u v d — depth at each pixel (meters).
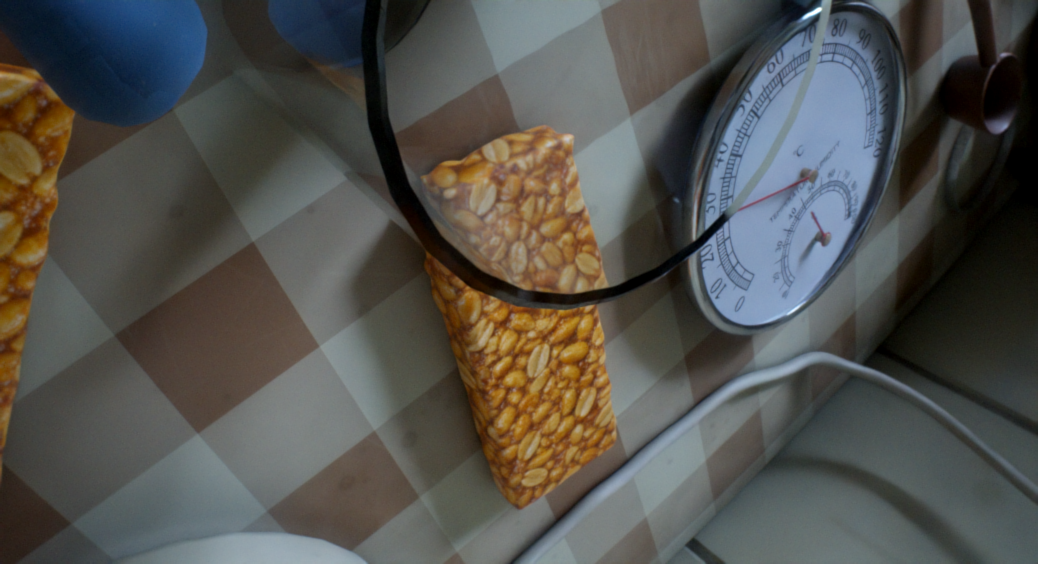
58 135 0.133
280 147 0.175
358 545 0.234
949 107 0.347
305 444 0.208
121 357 0.170
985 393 0.372
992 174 0.421
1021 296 0.407
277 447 0.203
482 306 0.206
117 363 0.170
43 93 0.130
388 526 0.238
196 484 0.193
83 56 0.088
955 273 0.434
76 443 0.170
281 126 0.173
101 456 0.175
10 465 0.163
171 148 0.161
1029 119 0.434
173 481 0.189
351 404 0.213
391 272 0.205
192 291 0.175
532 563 0.280
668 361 0.293
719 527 0.366
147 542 0.190
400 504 0.238
